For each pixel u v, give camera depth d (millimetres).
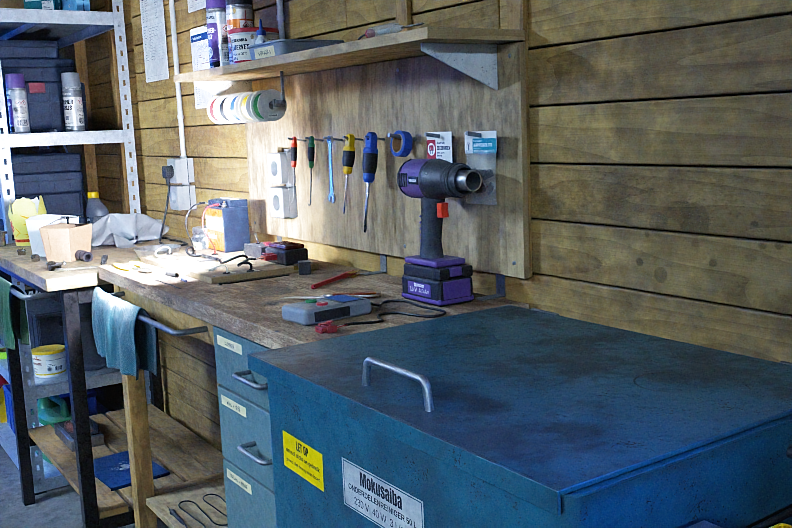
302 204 2185
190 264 2071
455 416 952
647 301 1355
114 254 2583
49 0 3181
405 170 1599
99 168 3822
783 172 1146
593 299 1447
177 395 3197
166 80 2914
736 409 939
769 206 1168
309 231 2172
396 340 1299
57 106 3248
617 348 1204
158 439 2880
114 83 3364
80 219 3352
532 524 807
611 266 1407
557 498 753
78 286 2225
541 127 1501
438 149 1651
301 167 2167
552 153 1487
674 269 1306
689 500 859
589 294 1453
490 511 857
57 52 3276
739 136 1192
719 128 1216
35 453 3392
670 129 1284
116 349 2002
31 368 3070
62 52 4084
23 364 3054
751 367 1090
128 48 3323
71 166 3296
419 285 1592
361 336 1332
